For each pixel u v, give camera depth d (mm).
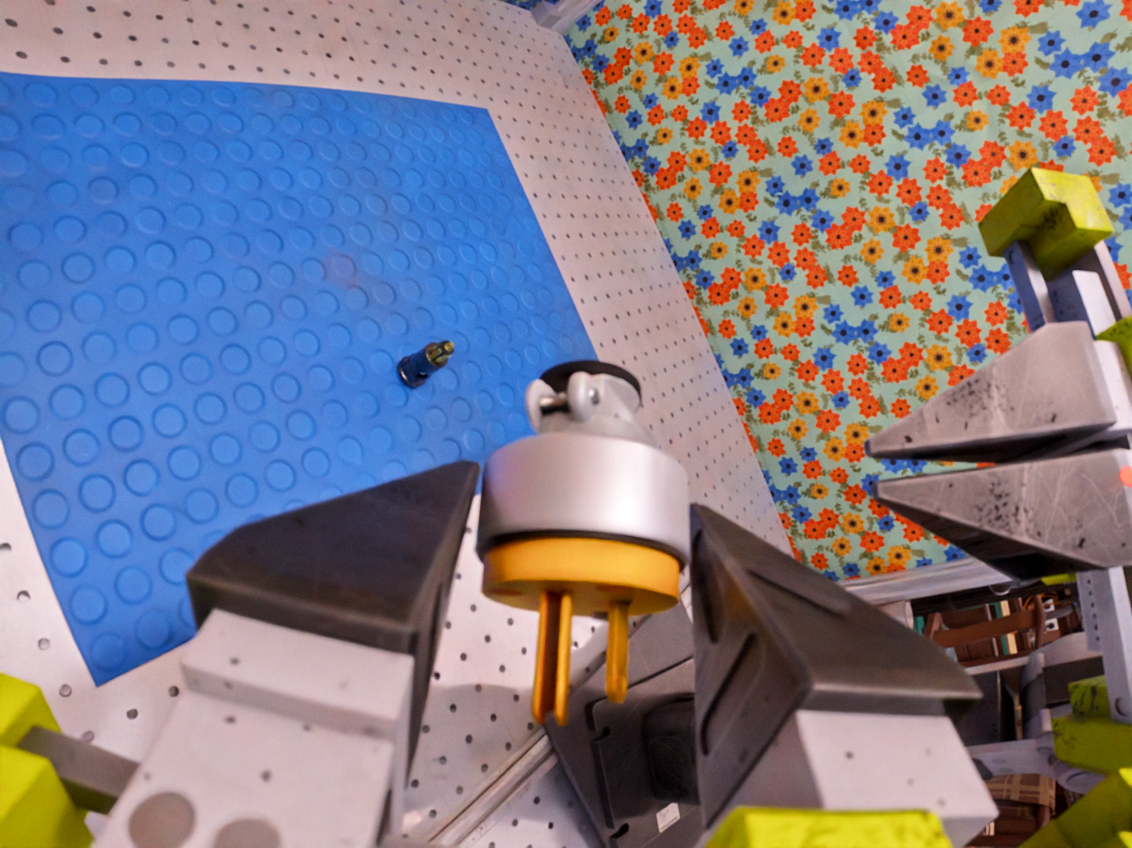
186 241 340
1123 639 114
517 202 595
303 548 67
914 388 661
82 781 51
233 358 345
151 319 313
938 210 590
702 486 691
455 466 112
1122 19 428
